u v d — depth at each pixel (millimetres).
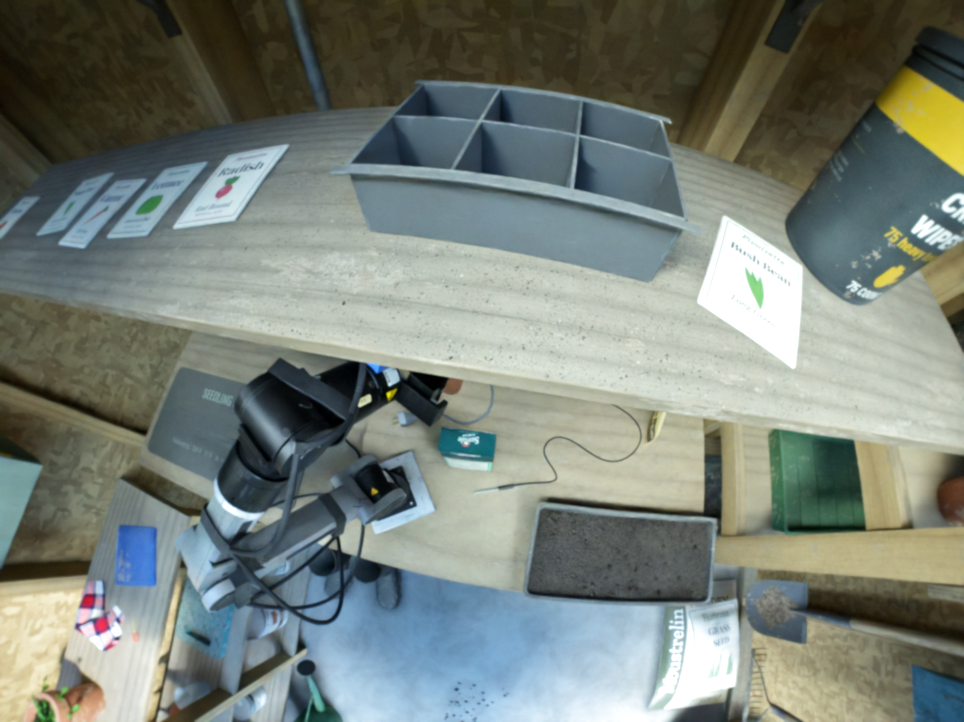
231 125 317
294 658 1041
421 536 635
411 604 1276
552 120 228
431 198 181
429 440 719
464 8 260
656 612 1245
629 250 181
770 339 183
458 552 623
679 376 175
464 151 171
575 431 730
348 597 1273
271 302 193
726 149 273
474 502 666
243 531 266
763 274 207
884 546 271
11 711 305
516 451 712
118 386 654
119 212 254
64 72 278
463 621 1250
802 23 149
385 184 176
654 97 312
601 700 1077
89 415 526
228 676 693
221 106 298
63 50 250
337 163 257
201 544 258
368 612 1250
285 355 800
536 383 178
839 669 674
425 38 295
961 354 188
